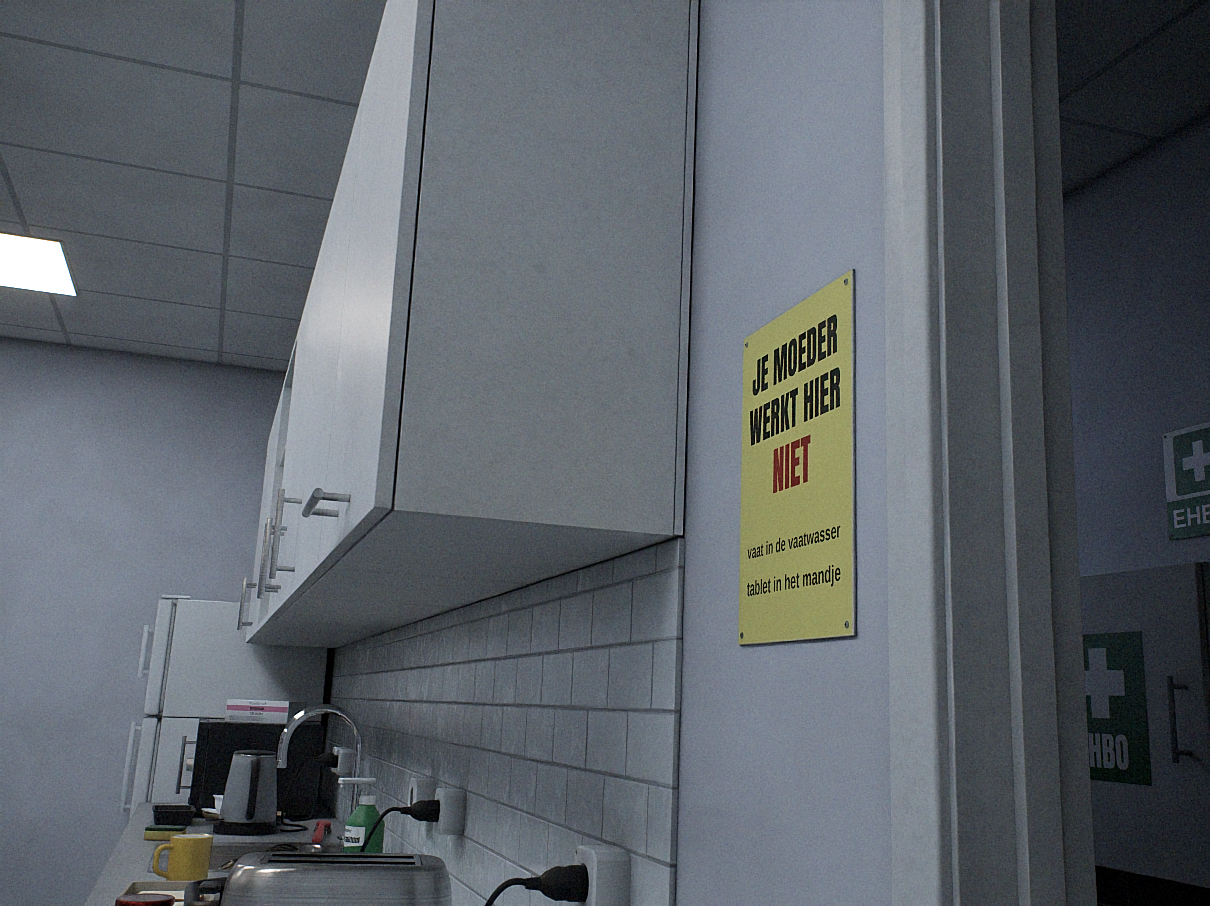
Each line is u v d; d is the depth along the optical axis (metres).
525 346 1.253
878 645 0.881
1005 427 0.833
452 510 1.193
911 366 0.851
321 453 1.897
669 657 1.252
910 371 0.852
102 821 4.728
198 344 4.946
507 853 1.785
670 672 1.245
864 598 0.907
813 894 0.932
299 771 3.583
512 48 1.318
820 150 1.065
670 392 1.296
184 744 3.841
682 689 1.229
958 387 0.833
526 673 1.797
